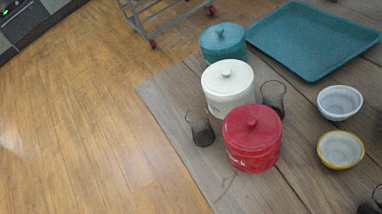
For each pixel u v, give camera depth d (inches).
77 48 102.82
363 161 19.30
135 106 76.23
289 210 21.06
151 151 68.26
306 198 20.67
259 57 27.39
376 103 20.18
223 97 23.65
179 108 29.84
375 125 19.68
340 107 21.24
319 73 23.42
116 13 100.98
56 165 82.18
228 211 23.53
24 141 94.56
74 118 86.38
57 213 75.19
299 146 22.29
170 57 77.36
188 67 31.66
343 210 18.97
